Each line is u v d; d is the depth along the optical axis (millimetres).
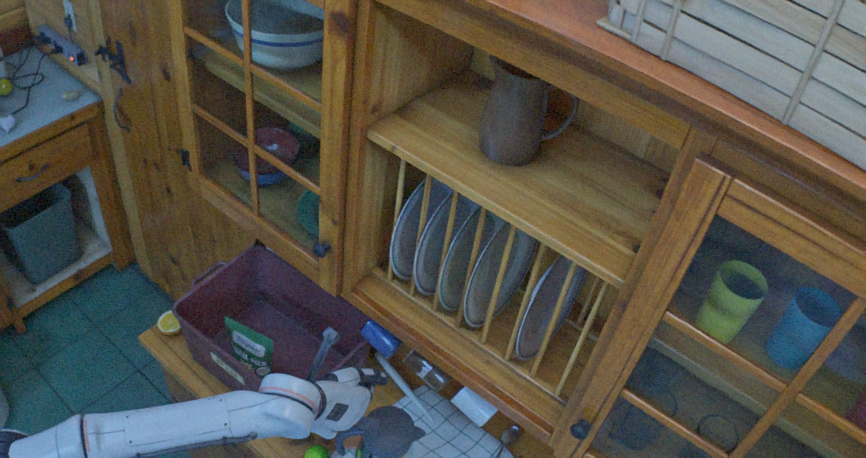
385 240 1383
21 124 2317
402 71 1119
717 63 680
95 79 2446
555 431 1163
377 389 1721
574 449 1120
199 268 2585
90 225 3016
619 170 1116
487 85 1256
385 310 1339
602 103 795
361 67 1024
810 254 691
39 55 2659
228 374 1599
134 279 3022
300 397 941
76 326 2792
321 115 1108
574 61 784
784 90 640
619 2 798
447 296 1285
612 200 1057
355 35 998
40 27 2499
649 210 1051
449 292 1287
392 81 1112
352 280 1343
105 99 2419
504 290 1357
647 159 1144
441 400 1718
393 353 1450
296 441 1587
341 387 1101
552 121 1196
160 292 2990
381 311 1336
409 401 1705
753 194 703
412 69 1139
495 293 1194
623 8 732
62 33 2462
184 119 1411
